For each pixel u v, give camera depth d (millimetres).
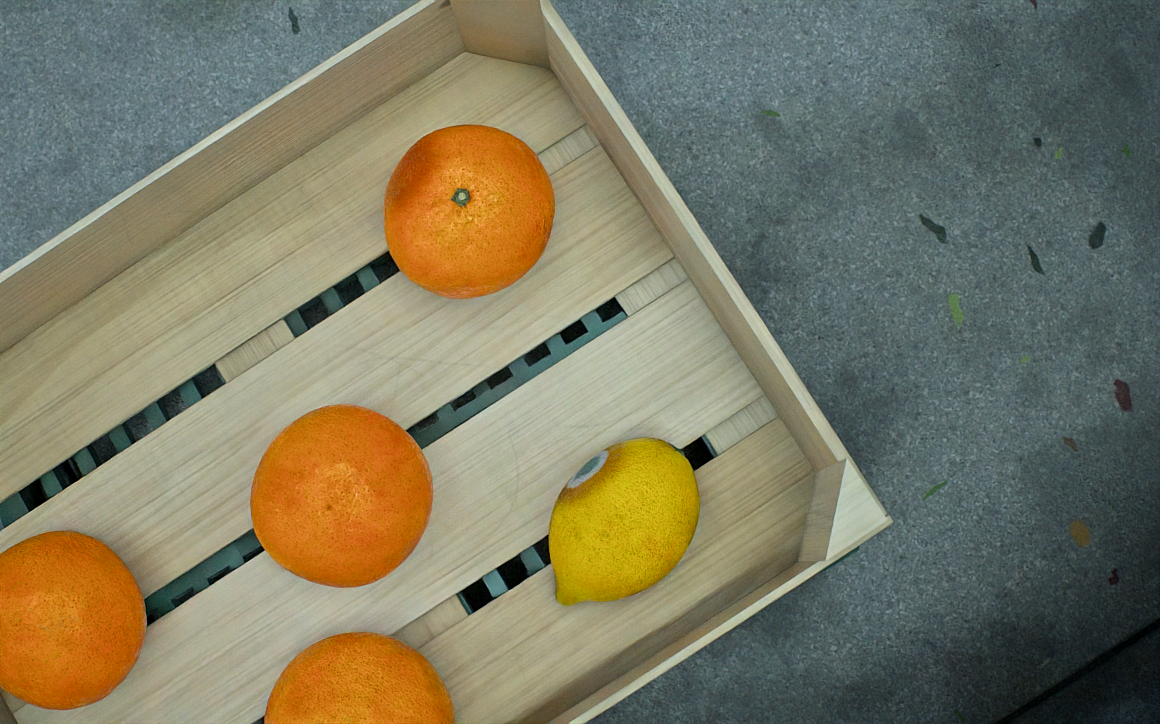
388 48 803
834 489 746
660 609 841
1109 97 1101
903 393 1085
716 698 1070
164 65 1125
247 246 868
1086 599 1068
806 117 1106
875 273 1094
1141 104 1100
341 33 1123
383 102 870
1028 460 1078
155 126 1121
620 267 860
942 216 1096
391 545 787
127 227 812
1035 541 1073
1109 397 1081
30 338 867
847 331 1091
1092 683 1062
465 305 860
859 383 1087
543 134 868
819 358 1090
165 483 856
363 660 776
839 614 1072
